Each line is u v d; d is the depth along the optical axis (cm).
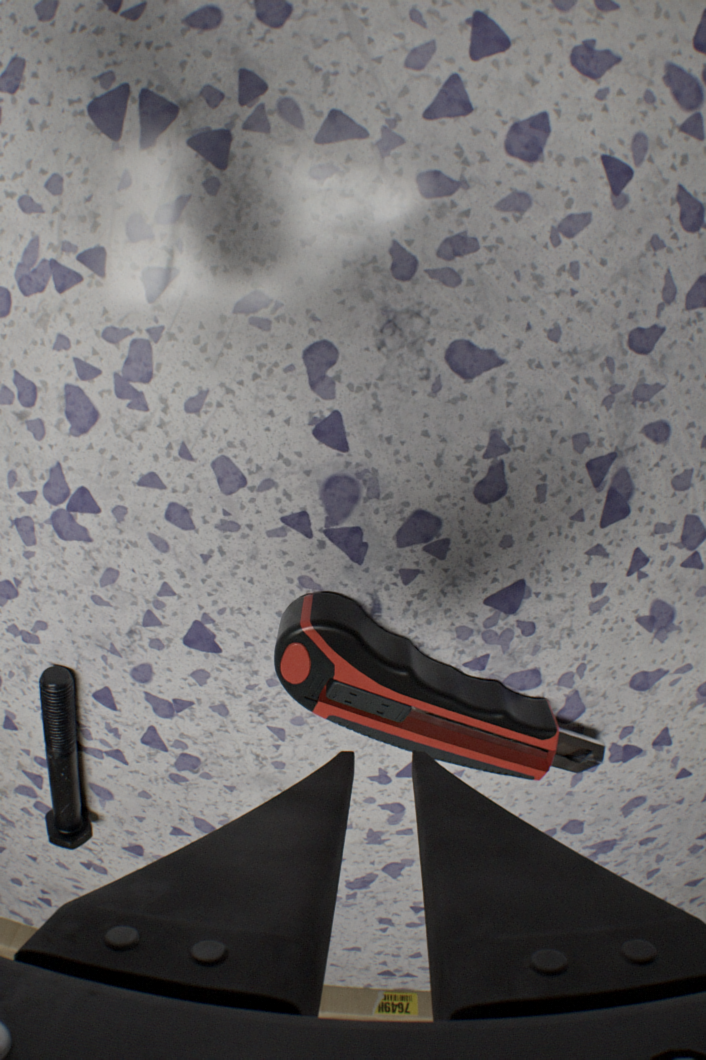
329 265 17.2
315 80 14.3
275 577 22.8
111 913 6.4
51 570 23.2
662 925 5.7
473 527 21.4
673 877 34.2
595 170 15.1
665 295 16.8
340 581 22.8
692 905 36.9
